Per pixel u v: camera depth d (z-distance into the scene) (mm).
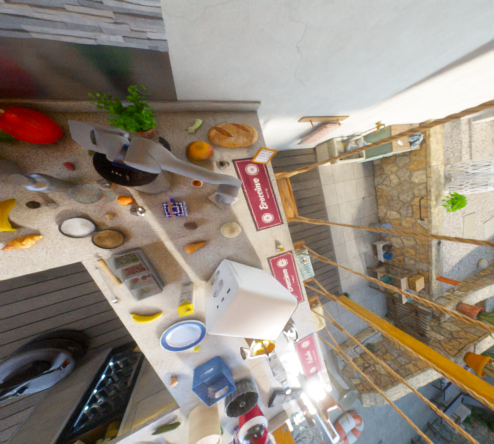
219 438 980
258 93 800
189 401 1056
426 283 2559
